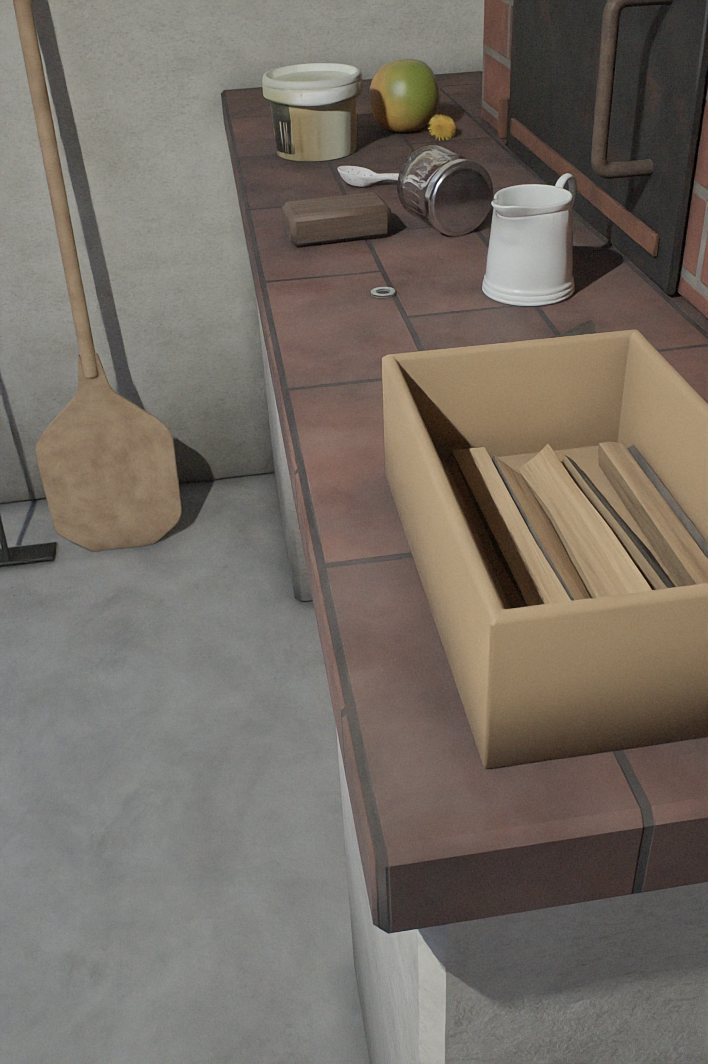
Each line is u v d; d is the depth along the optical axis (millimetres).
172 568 1969
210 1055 1179
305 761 1546
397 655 542
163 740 1594
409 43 1794
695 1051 604
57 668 1743
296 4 1732
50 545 2039
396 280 993
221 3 1714
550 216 888
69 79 1743
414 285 980
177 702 1663
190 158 1845
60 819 1473
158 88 1772
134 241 1912
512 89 1310
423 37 1792
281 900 1346
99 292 1956
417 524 582
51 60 1722
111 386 2068
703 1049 604
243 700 1661
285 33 1754
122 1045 1193
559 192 926
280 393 813
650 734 478
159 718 1634
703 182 855
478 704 469
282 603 1866
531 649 435
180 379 2082
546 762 477
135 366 2051
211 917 1329
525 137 1264
